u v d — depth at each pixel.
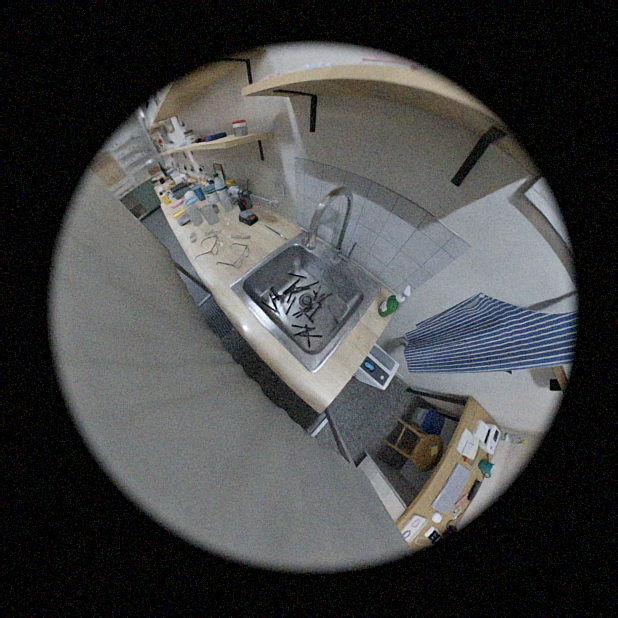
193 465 0.089
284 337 0.480
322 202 0.270
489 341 0.267
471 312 0.338
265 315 0.507
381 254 0.493
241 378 0.412
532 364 0.134
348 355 0.470
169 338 0.245
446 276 0.353
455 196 0.199
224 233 0.685
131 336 0.142
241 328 0.484
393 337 0.850
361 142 0.242
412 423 1.053
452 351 0.400
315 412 1.106
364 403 1.151
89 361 0.059
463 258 0.277
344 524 0.108
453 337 0.403
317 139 0.295
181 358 0.234
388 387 1.214
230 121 0.353
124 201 1.715
